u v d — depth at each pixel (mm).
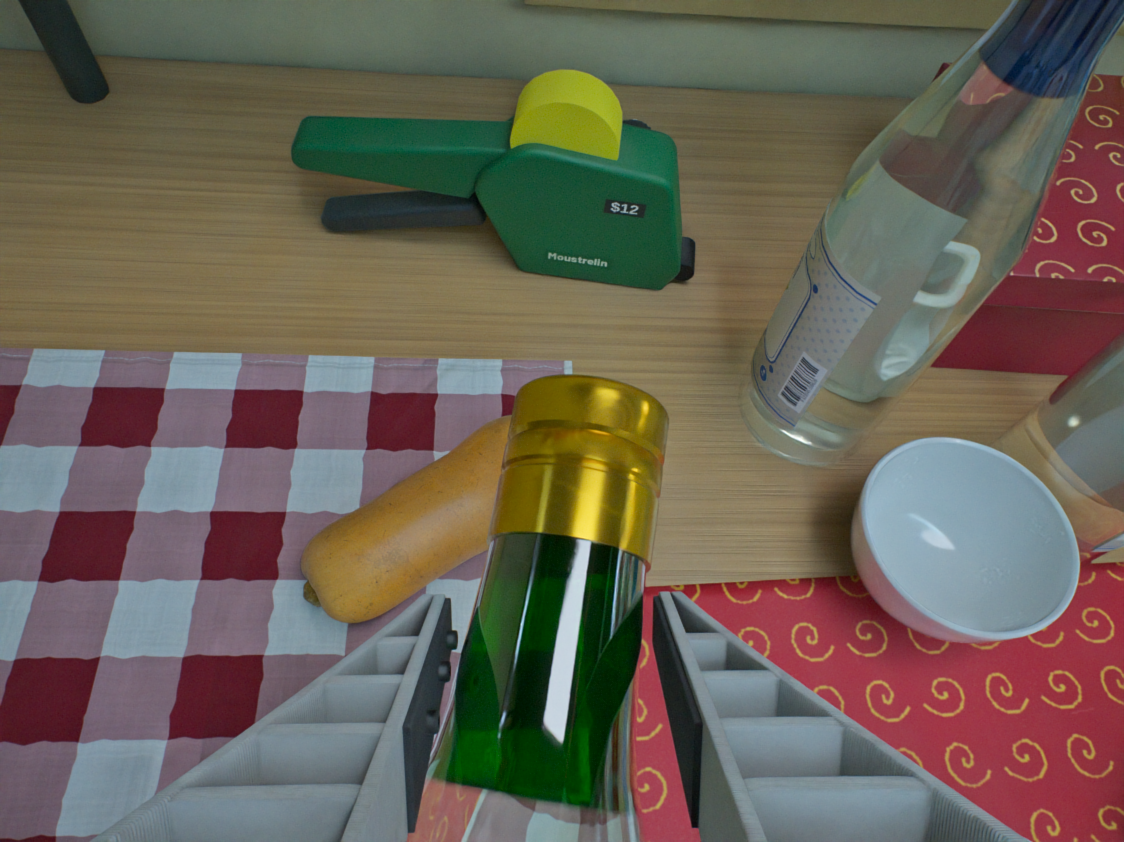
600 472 140
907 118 301
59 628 377
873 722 388
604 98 409
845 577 422
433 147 432
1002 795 377
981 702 396
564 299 492
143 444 423
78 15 537
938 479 418
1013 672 405
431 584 401
